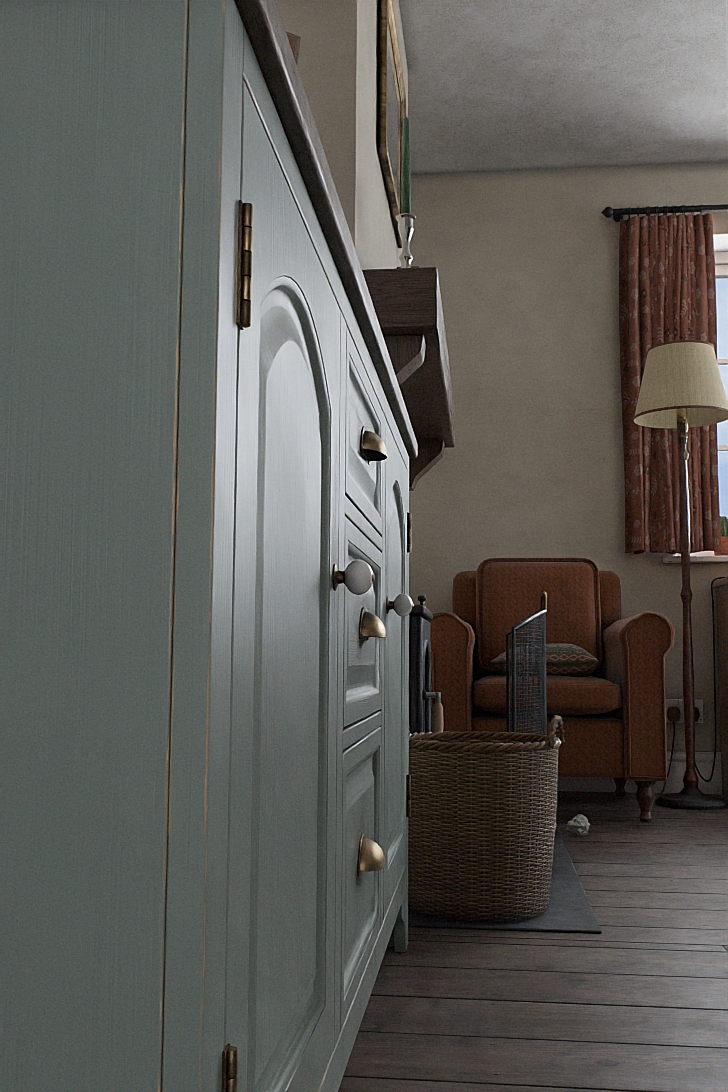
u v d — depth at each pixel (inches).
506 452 165.25
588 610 147.59
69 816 20.97
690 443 159.57
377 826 53.78
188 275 21.86
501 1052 53.47
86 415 21.79
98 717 21.11
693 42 134.15
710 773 156.24
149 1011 20.41
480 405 166.46
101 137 22.39
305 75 83.78
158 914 20.58
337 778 38.83
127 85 22.45
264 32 24.60
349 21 83.84
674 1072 51.03
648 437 160.51
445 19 129.69
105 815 20.89
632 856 106.55
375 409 53.10
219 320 21.81
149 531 21.39
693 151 163.02
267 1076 27.81
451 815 79.42
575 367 165.42
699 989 63.87
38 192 22.42
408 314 84.10
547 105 149.75
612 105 149.62
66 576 21.49
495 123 154.91
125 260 22.04
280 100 27.60
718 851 109.73
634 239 163.38
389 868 59.53
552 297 166.96
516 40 134.00
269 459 27.42
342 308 40.85
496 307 167.78
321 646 36.66
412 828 81.76
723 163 166.14
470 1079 50.03
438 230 170.13
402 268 84.65
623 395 162.86
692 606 159.75
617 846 112.26
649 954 71.38
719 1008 60.42
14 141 22.60
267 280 26.68
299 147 30.14
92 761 21.03
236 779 23.10
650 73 141.35
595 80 143.16
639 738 127.47
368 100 92.03
